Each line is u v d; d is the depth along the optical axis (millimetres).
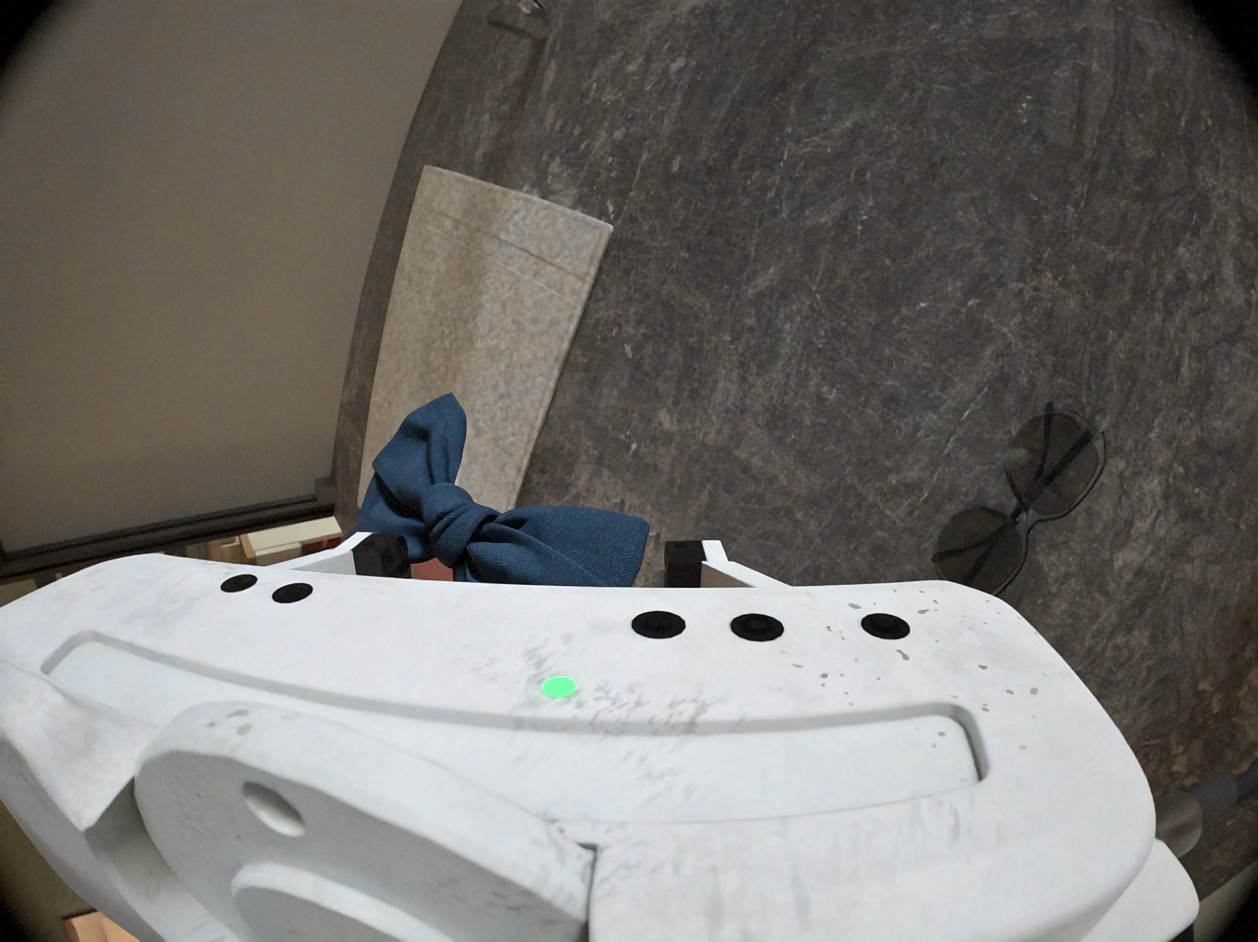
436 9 545
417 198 657
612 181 447
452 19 572
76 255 408
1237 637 172
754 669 68
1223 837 153
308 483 966
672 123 396
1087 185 210
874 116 291
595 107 444
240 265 620
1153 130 164
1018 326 264
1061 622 265
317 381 850
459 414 164
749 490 411
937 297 296
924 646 70
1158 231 185
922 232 292
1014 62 213
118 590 77
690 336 424
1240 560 173
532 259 522
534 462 569
